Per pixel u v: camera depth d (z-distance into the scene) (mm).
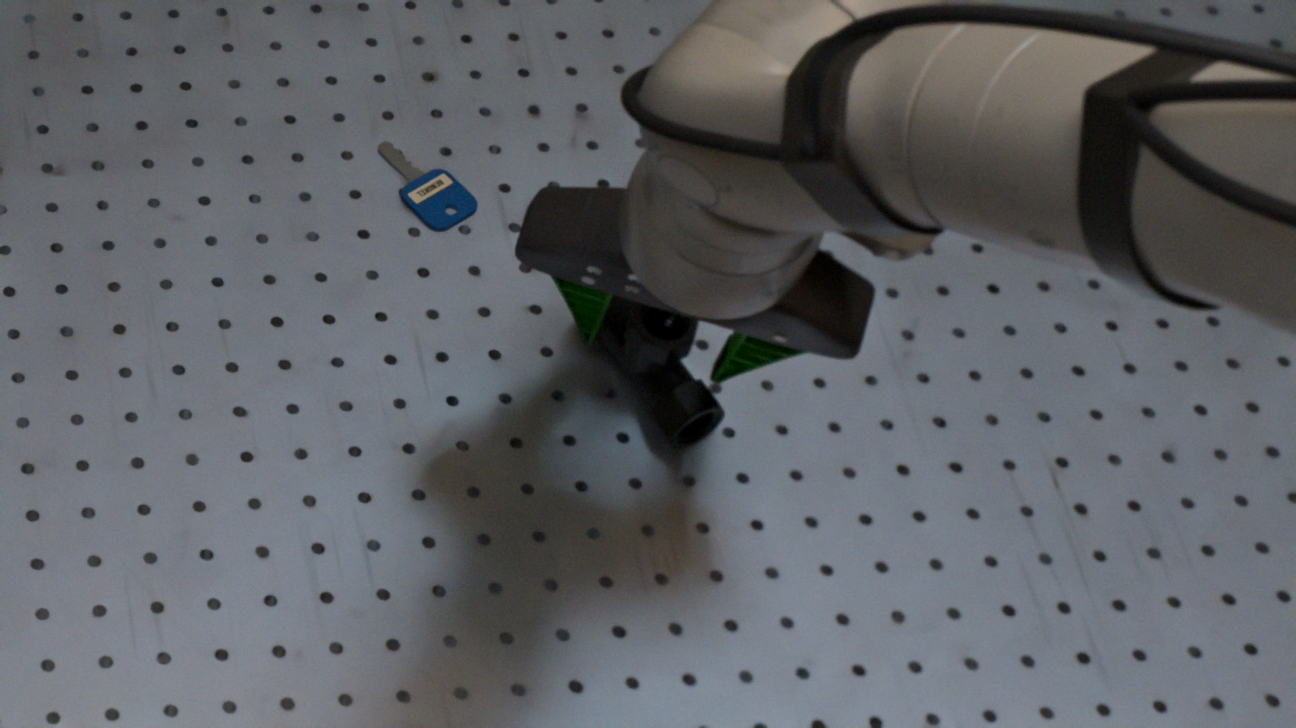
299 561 1165
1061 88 735
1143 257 706
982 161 755
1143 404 1244
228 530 1173
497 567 1169
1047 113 735
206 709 1118
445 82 1346
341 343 1240
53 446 1196
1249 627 1172
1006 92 750
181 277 1259
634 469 1205
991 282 1285
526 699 1129
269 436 1205
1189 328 1274
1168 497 1213
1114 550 1193
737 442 1218
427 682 1132
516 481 1198
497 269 1273
